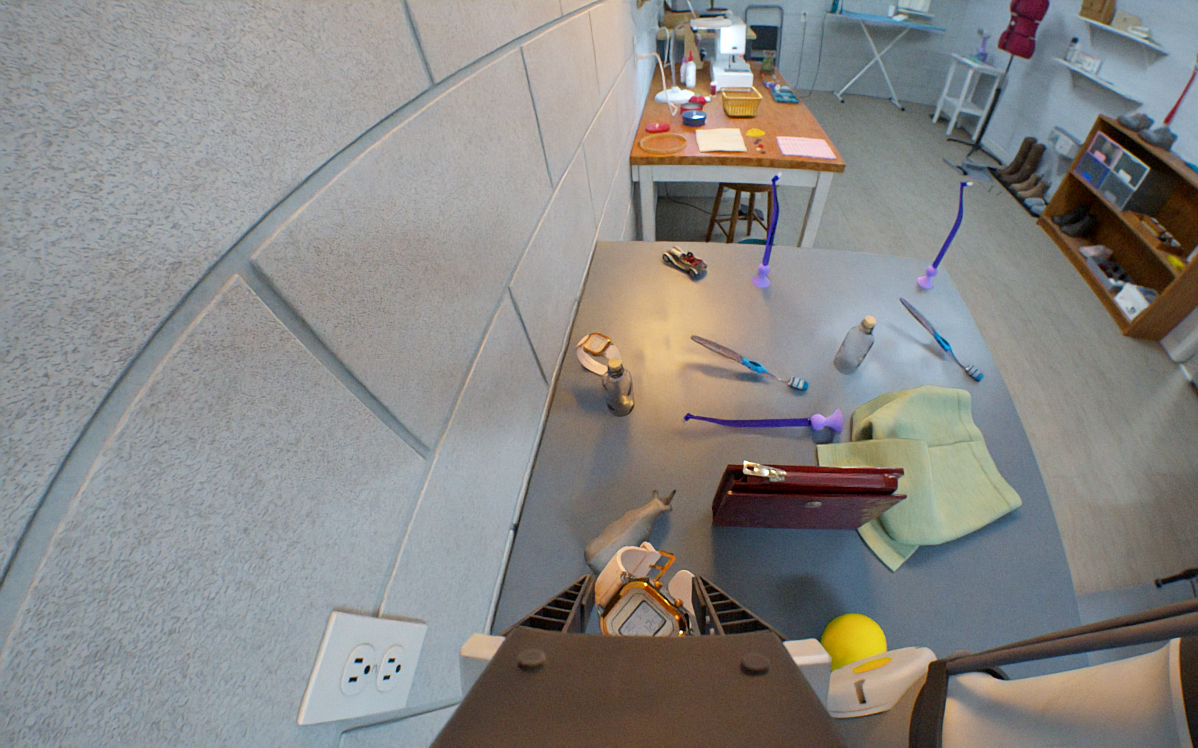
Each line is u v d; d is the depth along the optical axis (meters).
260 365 0.149
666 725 0.053
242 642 0.128
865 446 0.432
